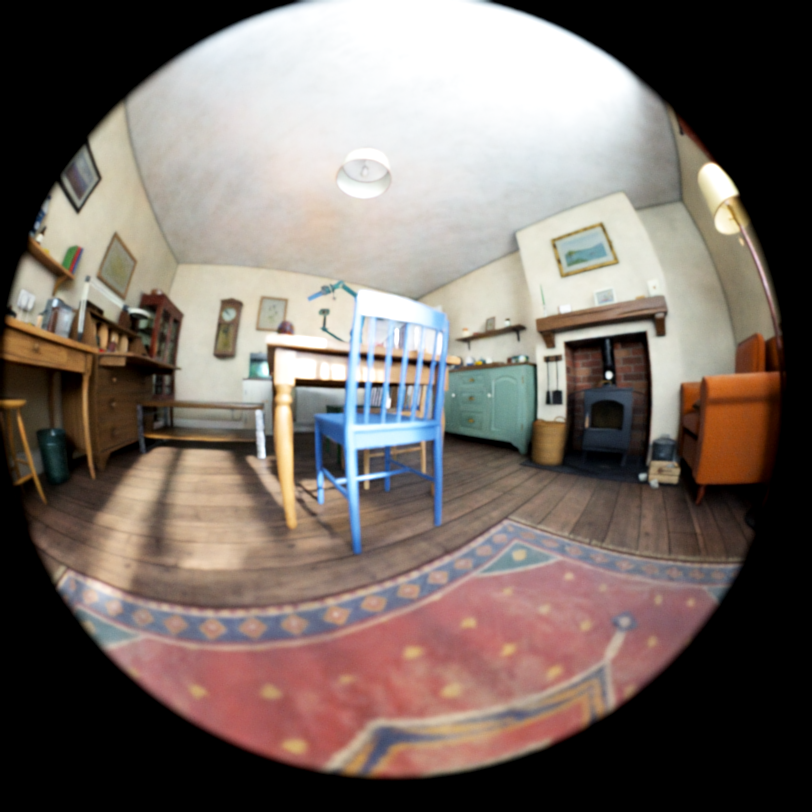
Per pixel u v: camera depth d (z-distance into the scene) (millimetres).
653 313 811
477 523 811
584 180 901
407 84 491
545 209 1461
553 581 370
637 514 487
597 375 1573
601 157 569
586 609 216
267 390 2525
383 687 144
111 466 603
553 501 876
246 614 266
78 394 413
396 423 776
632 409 896
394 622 333
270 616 288
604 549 403
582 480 1034
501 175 1215
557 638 175
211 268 2308
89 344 475
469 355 3077
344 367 892
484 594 401
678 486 461
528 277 1902
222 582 344
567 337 1599
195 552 411
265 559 511
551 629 210
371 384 1394
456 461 1791
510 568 487
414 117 777
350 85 482
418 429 829
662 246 732
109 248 527
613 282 1144
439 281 3413
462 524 817
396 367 1019
